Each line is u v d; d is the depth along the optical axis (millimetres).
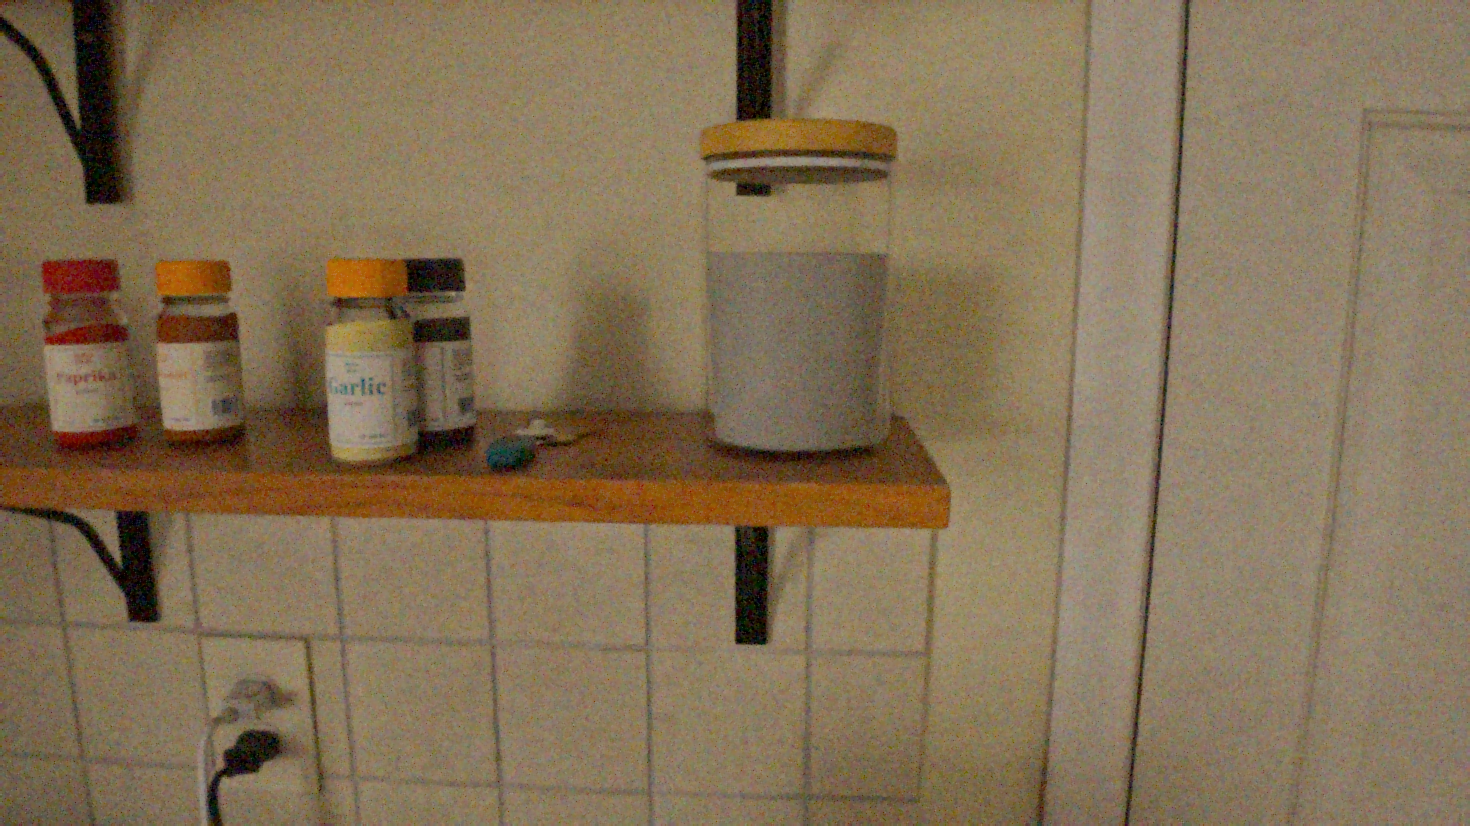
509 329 657
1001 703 681
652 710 691
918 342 642
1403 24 590
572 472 476
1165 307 629
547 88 629
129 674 710
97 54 628
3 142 656
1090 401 628
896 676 673
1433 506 641
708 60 620
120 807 730
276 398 675
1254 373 632
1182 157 613
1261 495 646
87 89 632
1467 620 653
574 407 663
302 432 576
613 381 659
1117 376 628
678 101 626
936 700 683
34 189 660
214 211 655
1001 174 621
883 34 611
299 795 718
